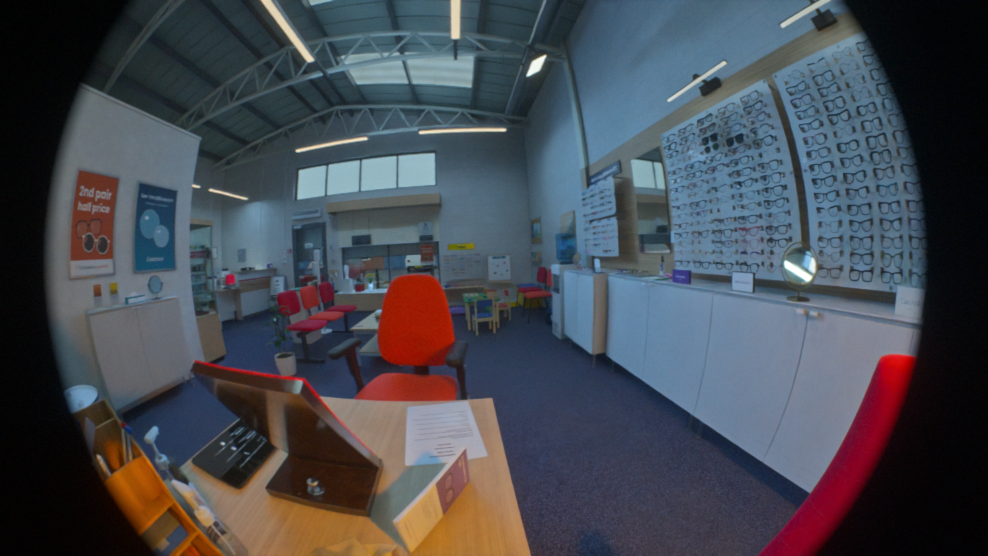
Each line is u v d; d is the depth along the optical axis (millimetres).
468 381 2361
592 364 2494
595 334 2374
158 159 1147
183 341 1399
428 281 1424
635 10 1483
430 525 297
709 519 486
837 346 319
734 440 758
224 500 195
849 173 272
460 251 6055
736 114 847
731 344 937
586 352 2833
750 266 921
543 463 1216
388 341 1369
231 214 5422
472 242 6073
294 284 5699
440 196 5692
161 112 1937
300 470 364
